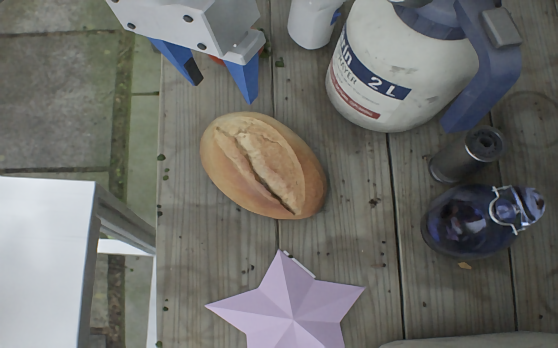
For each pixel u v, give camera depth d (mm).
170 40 353
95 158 1492
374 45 483
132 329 1366
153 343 1230
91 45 1588
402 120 594
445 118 500
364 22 486
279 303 559
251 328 564
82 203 596
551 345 413
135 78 1561
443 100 547
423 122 624
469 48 470
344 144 638
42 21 1601
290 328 544
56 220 588
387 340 578
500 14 388
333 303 568
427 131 650
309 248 602
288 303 554
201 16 306
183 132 631
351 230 610
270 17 687
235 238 600
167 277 583
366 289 593
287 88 654
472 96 439
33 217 587
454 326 587
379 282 596
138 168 1486
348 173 629
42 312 559
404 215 619
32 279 568
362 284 594
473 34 406
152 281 1271
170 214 603
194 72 439
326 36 645
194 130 632
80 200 596
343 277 595
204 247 595
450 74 482
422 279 600
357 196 622
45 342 550
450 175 597
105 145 1504
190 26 323
